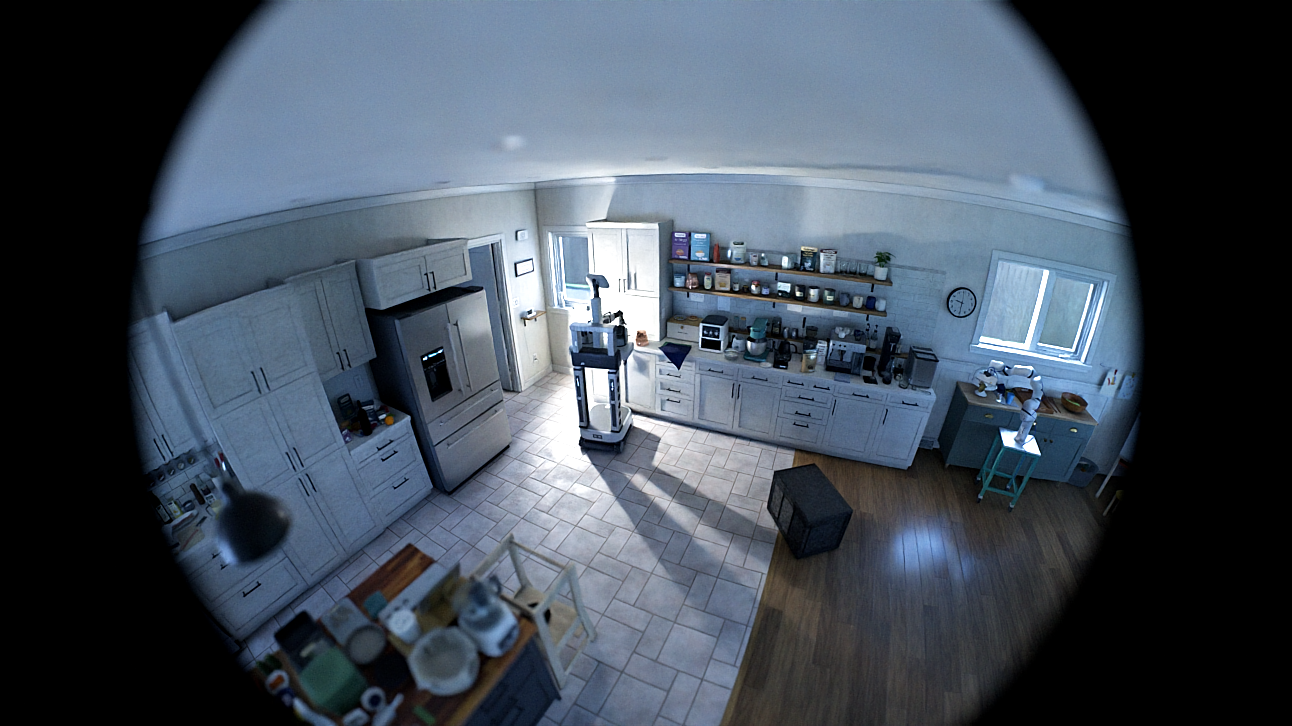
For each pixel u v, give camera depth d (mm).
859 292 3561
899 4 179
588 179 4384
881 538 2709
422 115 496
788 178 3453
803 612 2229
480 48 283
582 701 1769
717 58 345
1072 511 2421
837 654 1907
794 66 349
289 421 2074
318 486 2282
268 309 1876
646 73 403
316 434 2262
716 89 473
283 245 2310
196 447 1822
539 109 569
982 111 374
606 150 1313
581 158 1606
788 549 2747
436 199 3539
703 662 1982
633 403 4580
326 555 2321
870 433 3412
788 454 3840
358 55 238
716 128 823
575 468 3770
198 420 1666
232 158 428
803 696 1700
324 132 458
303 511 2168
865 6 194
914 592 2197
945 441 3390
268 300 1870
